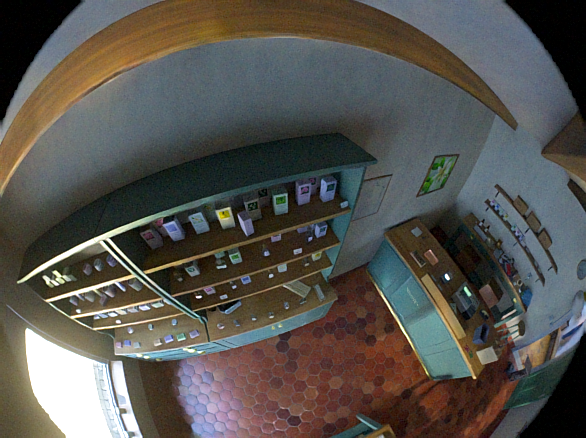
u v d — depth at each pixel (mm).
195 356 1852
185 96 548
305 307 1600
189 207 581
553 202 729
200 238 895
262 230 933
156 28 147
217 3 159
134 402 965
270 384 1706
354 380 1711
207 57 469
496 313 1746
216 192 597
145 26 130
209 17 180
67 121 292
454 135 1323
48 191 379
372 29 276
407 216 2121
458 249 2690
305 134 892
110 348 1165
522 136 1011
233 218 926
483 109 1164
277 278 1426
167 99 521
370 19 251
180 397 1428
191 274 1064
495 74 245
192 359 1818
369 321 2217
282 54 559
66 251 399
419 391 1451
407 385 1552
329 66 652
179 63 439
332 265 1506
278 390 1658
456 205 2658
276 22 233
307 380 1746
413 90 851
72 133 345
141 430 679
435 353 1464
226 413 1393
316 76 677
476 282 2210
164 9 120
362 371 1780
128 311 1121
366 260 2603
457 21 105
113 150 531
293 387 1688
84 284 633
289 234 1313
